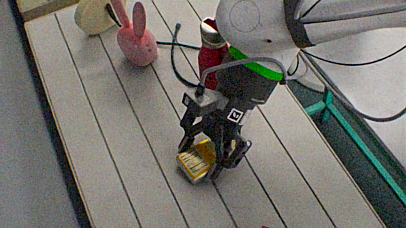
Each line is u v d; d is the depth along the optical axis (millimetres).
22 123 716
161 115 1076
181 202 956
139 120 1072
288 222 919
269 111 1064
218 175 965
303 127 1036
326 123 2156
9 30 1058
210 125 953
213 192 964
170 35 1209
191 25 1224
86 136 1057
